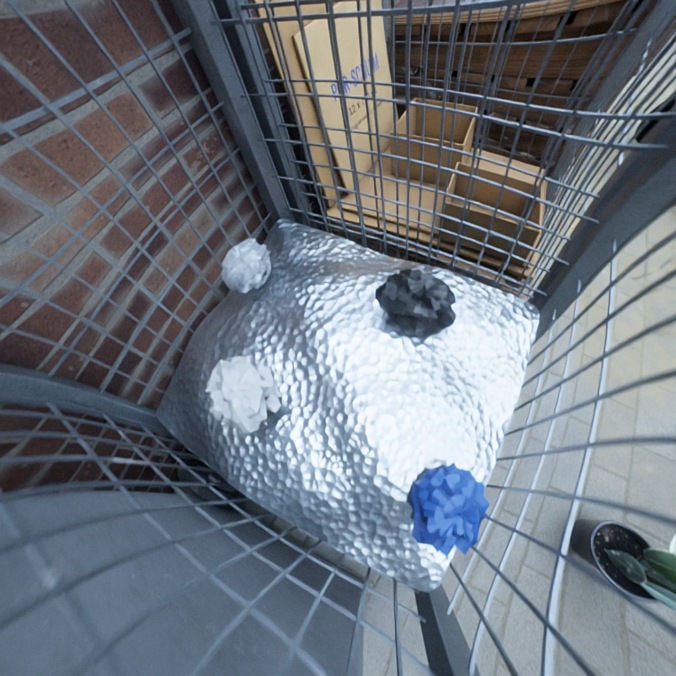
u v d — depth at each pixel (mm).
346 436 447
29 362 362
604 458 672
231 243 623
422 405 452
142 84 355
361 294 542
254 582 398
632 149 257
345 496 425
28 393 326
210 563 382
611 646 534
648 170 260
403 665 556
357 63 621
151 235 482
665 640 533
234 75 406
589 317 849
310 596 441
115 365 504
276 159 624
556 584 193
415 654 561
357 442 439
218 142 517
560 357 387
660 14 513
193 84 412
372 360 490
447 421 444
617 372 762
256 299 596
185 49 382
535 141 837
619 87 587
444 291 453
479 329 505
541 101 735
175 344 645
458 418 448
